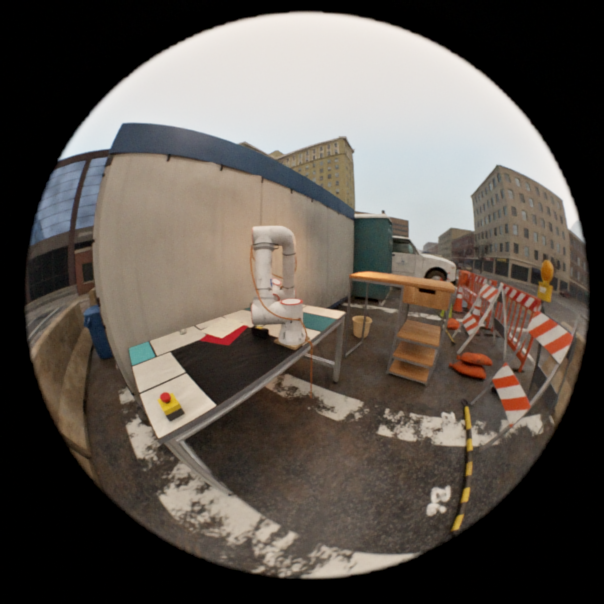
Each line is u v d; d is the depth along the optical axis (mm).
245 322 1206
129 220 660
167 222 914
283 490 562
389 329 2737
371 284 4300
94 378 816
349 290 1808
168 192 850
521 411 283
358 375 1674
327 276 3130
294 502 481
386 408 1189
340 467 724
